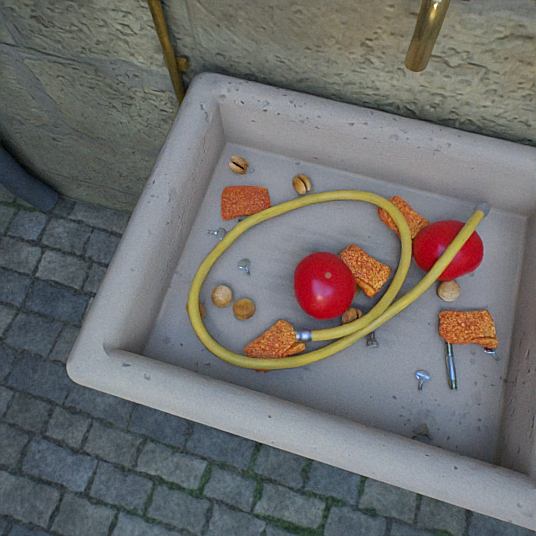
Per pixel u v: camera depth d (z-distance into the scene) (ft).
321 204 2.825
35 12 2.717
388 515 4.242
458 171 2.569
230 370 2.505
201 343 2.556
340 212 2.805
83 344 2.132
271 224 2.786
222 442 4.463
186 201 2.559
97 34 2.733
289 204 2.754
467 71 2.208
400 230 2.618
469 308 2.596
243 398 2.051
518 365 2.356
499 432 2.359
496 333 2.548
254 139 2.858
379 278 2.590
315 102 2.554
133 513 4.284
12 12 2.771
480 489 1.907
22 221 5.276
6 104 3.796
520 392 2.255
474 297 2.617
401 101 2.506
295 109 2.561
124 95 3.209
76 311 4.919
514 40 1.992
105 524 4.251
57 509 4.303
